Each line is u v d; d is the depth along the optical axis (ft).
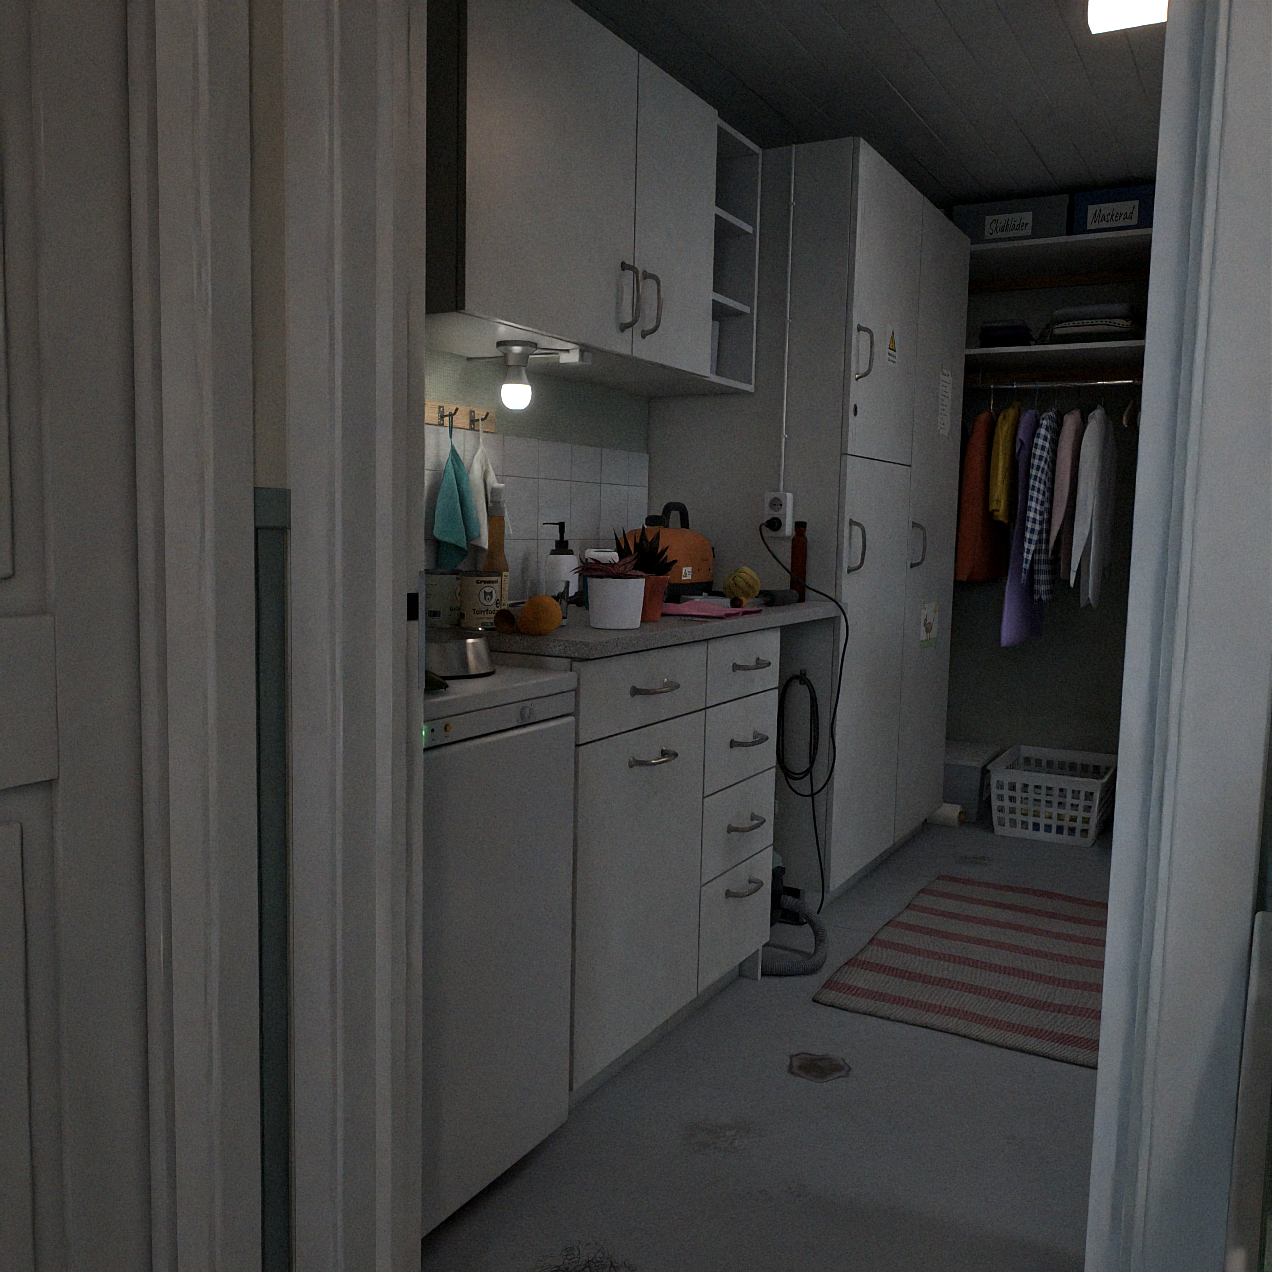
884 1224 6.083
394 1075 4.360
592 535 10.227
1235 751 2.687
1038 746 15.325
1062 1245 5.938
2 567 3.530
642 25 9.294
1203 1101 2.778
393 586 4.166
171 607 3.906
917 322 11.628
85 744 3.800
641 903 7.306
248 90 3.824
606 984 6.983
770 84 10.477
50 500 3.643
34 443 3.620
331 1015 4.190
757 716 8.734
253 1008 4.122
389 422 4.107
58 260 3.601
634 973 7.288
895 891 11.662
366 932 4.281
